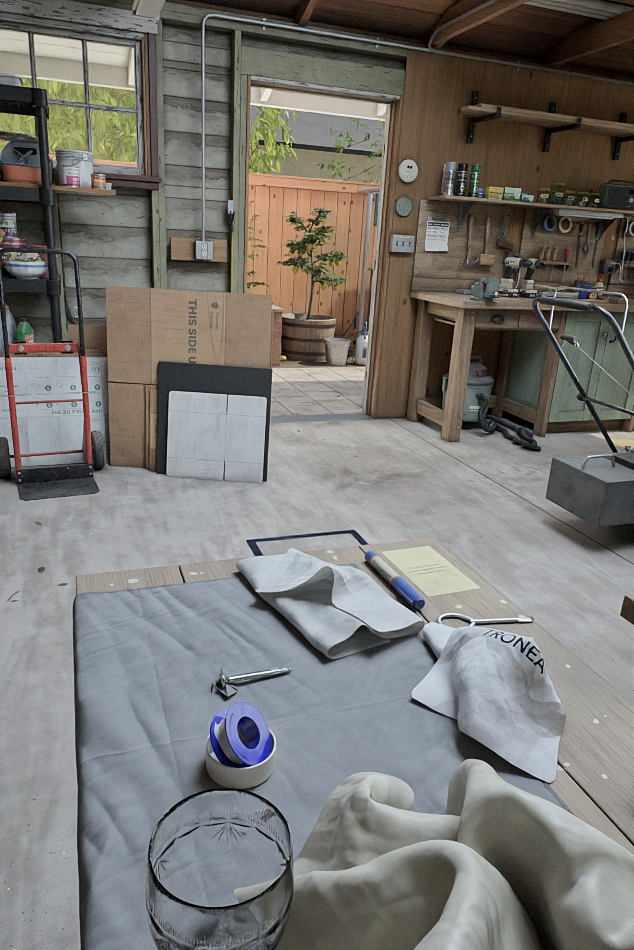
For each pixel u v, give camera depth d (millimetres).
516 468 3923
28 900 1265
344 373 6430
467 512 3232
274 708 605
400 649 704
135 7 3163
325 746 564
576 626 2298
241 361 3396
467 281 4697
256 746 529
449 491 3495
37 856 1354
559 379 4502
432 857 357
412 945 351
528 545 2908
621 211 4653
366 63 4116
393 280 4546
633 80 4638
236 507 3137
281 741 566
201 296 3320
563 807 515
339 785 480
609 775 551
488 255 4613
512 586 2546
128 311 3362
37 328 4003
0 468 3253
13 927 1215
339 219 7292
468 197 4248
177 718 586
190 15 3653
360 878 357
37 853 1360
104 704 595
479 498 3421
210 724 581
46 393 3503
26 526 2819
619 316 4492
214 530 2882
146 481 3397
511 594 2487
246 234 4129
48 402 3212
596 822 505
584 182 4776
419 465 3879
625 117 4685
